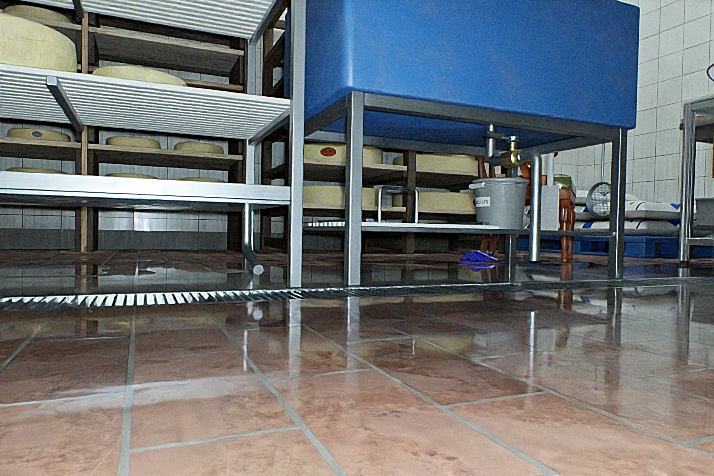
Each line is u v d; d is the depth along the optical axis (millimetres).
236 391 432
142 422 359
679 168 3922
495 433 351
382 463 303
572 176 4687
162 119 1431
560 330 737
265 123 1449
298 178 1208
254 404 401
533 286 1387
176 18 1563
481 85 1411
